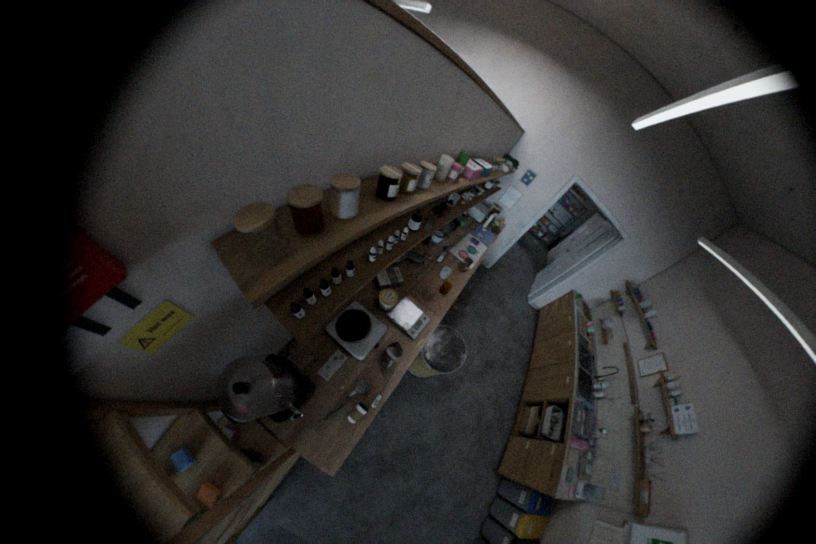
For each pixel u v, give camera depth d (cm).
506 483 137.6
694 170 86.7
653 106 76.5
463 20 84.9
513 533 86.4
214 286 23.8
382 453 120.3
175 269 13.6
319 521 62.4
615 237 197.0
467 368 207.4
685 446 56.6
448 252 161.8
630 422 111.3
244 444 36.8
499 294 305.9
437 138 66.3
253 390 31.6
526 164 186.6
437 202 119.6
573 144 146.1
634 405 119.2
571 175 170.2
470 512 113.8
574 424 125.5
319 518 64.0
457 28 93.5
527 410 192.9
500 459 160.6
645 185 130.2
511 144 166.6
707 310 94.2
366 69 22.0
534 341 287.2
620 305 210.6
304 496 69.6
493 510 117.2
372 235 77.8
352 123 31.9
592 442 115.8
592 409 138.4
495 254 300.0
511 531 90.0
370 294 106.5
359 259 68.4
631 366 149.7
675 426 68.3
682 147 82.5
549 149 162.4
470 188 164.1
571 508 90.1
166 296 12.8
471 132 83.8
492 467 151.8
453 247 167.1
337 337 78.7
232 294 29.9
